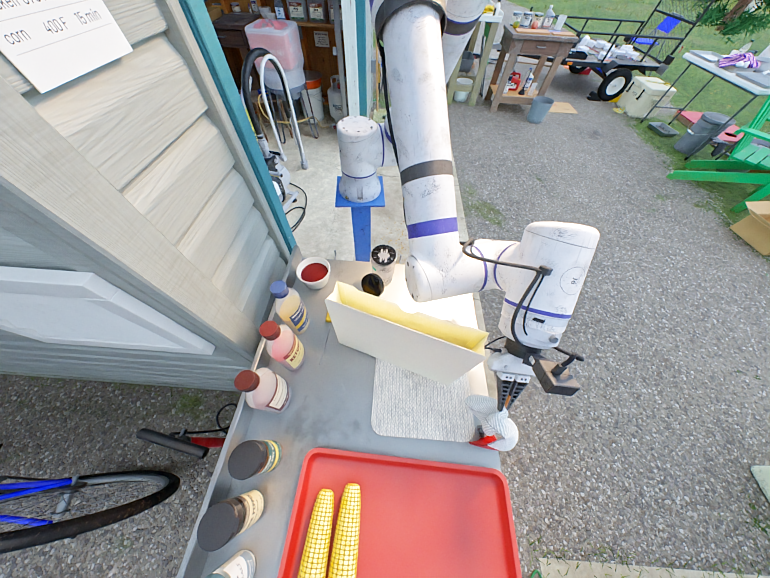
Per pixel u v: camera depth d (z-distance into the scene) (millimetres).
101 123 281
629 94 3664
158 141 350
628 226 2287
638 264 2027
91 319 442
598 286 1887
